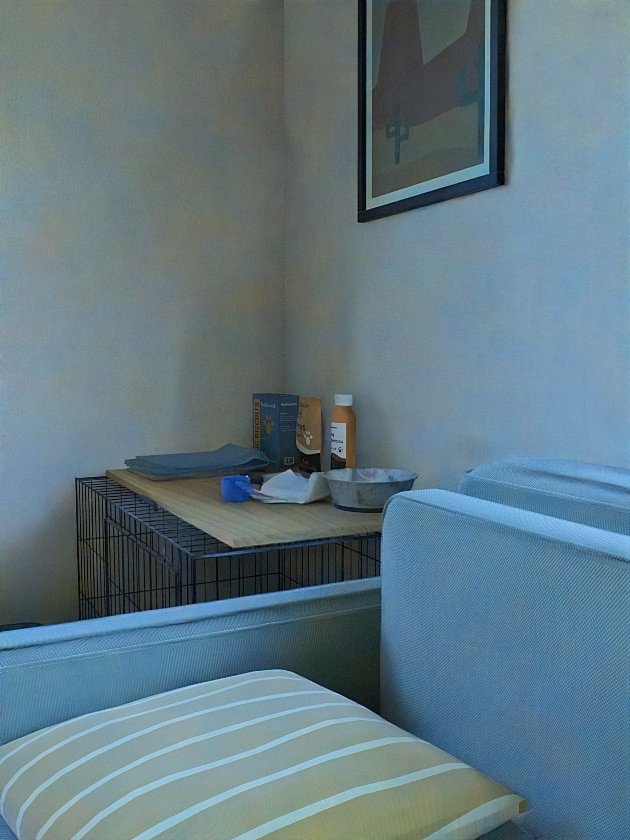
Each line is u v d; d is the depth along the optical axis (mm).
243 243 2261
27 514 2039
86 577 2121
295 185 2245
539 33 1394
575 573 823
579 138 1324
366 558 1980
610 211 1274
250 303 2284
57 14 1986
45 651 993
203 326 2224
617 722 760
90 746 796
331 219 2072
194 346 2216
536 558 874
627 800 752
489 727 928
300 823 672
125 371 2131
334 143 2044
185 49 2144
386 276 1855
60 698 986
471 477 1181
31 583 2056
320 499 1634
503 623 904
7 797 772
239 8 2206
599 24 1275
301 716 839
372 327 1916
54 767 774
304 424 1994
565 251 1362
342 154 2010
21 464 2024
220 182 2217
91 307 2078
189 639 1062
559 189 1369
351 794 712
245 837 650
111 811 683
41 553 2062
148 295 2146
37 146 1987
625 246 1250
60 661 985
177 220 2168
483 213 1546
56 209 2020
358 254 1960
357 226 1960
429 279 1708
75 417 2079
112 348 2111
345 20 1972
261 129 2262
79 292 2061
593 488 1010
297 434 2039
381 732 815
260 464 2021
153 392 2171
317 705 878
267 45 2252
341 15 1989
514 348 1484
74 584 2107
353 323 1994
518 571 893
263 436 2174
